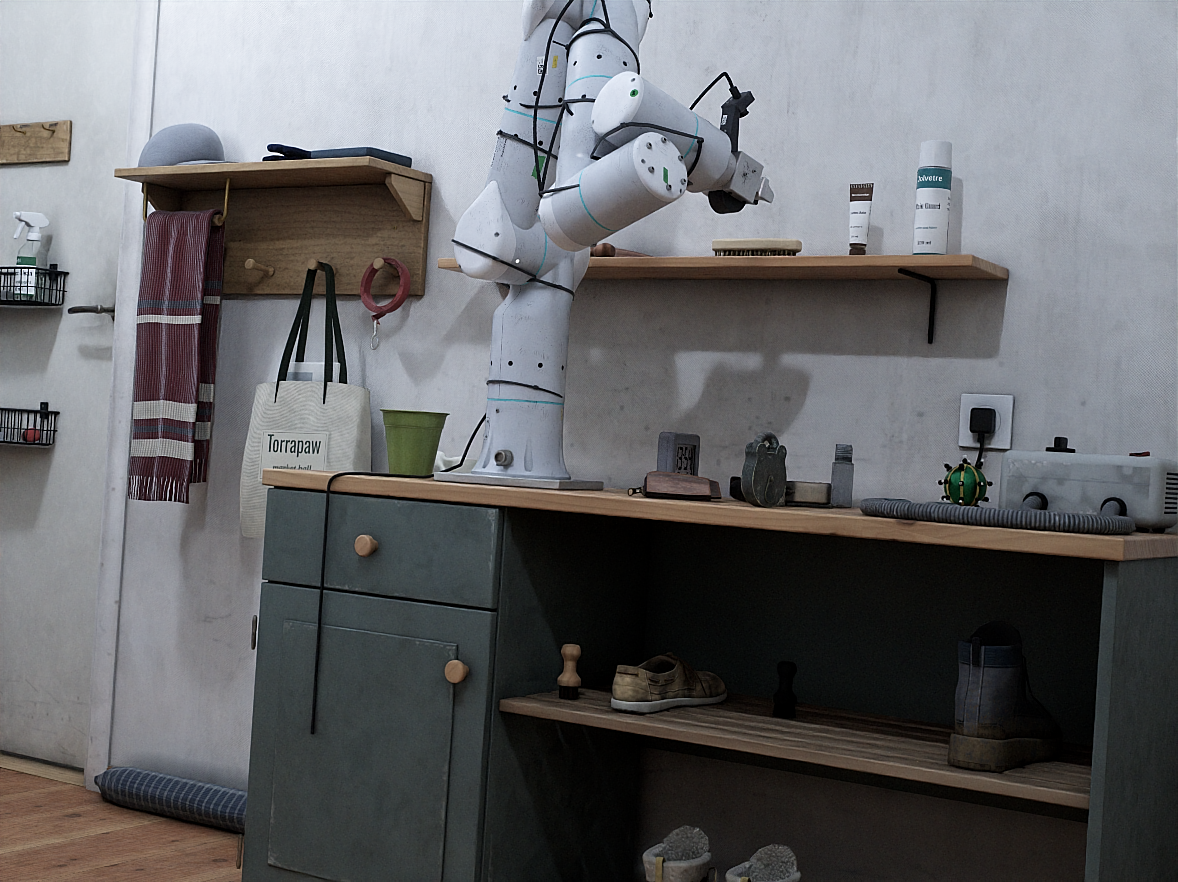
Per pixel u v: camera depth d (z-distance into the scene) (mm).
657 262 2773
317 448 3227
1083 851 2539
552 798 2689
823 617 2738
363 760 2636
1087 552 2056
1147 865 2259
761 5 2880
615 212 2313
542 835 2670
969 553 2613
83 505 3813
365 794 2631
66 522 3840
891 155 2744
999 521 2132
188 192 3560
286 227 3411
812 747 2295
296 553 2731
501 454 2627
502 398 2656
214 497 3512
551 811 2689
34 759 3943
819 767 2732
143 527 3619
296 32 3440
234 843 3267
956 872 2642
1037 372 2604
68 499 3839
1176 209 2503
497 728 2548
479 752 2525
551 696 2609
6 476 3954
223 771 3469
